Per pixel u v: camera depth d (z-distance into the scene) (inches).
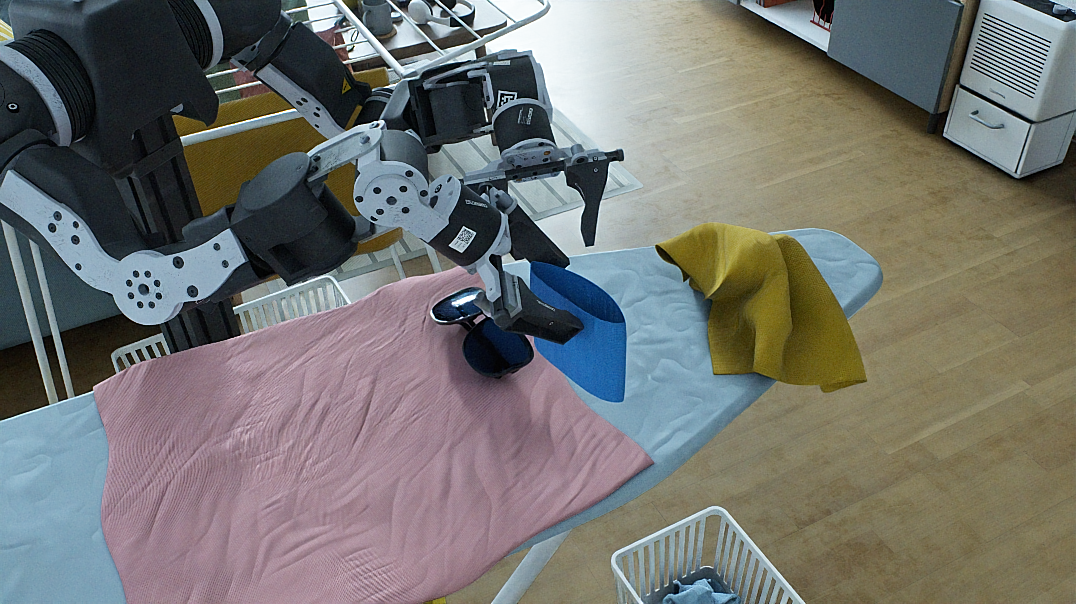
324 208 27.73
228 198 57.53
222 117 54.77
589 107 128.40
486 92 37.66
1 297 81.60
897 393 83.68
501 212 29.66
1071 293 93.76
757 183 111.80
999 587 67.84
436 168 116.69
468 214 28.24
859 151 116.85
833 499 74.70
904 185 110.41
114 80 32.47
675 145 119.51
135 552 31.06
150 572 30.44
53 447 35.04
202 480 33.45
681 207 108.31
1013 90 106.18
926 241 101.51
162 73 34.24
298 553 30.89
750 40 143.95
